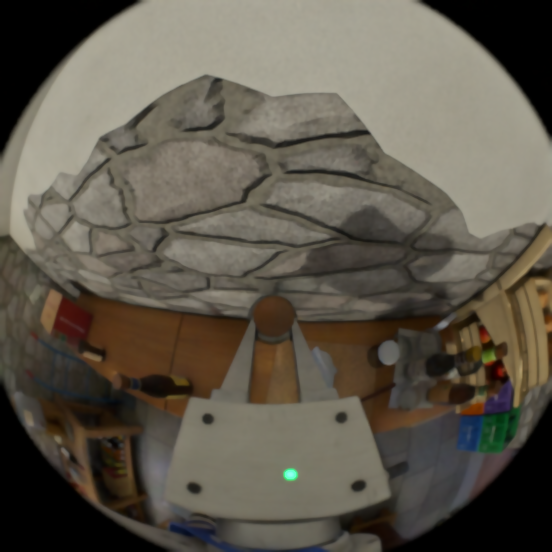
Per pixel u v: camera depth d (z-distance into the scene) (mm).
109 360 462
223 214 212
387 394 379
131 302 600
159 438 921
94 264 351
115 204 187
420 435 781
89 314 550
